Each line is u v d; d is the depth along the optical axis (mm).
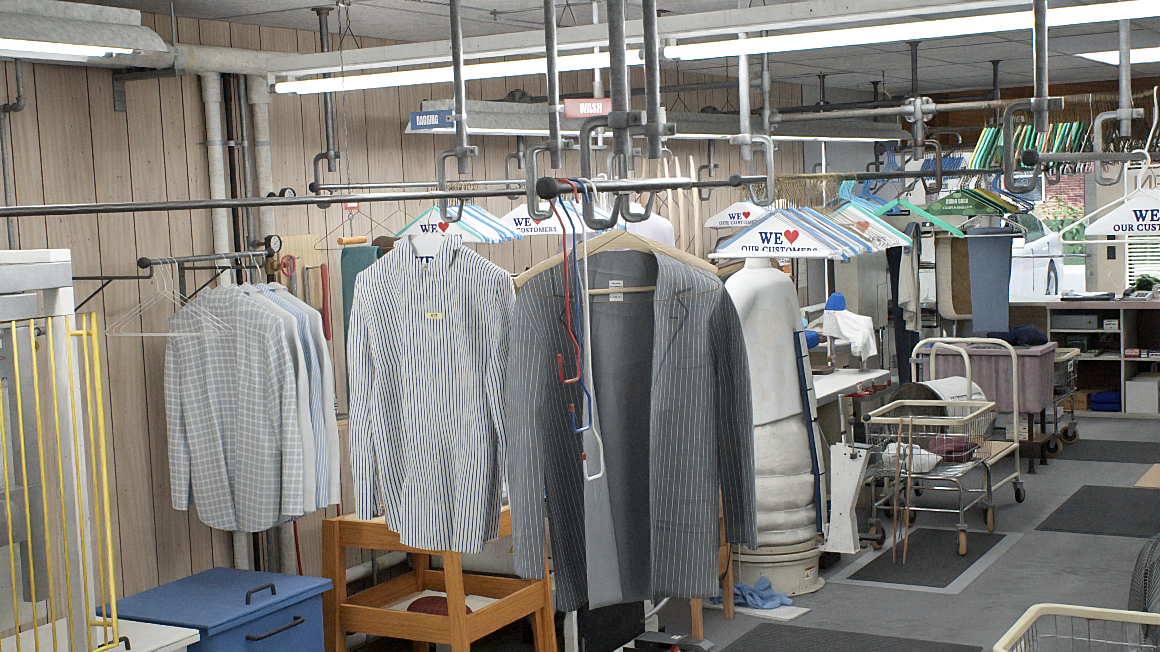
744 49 3605
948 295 10412
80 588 3666
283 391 4662
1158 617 3993
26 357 3482
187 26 5144
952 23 3354
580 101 3627
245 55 5021
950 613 6442
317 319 4819
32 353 3460
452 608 4880
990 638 6075
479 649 6061
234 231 5281
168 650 4327
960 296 10376
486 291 3607
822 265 10366
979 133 11538
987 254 8599
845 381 8191
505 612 5109
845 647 6013
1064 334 11929
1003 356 9299
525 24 5781
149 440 5004
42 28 3166
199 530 5205
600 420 3228
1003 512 8315
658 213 7565
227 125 5249
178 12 5010
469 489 3680
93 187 4793
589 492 3129
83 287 4759
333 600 5119
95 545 4808
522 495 3131
